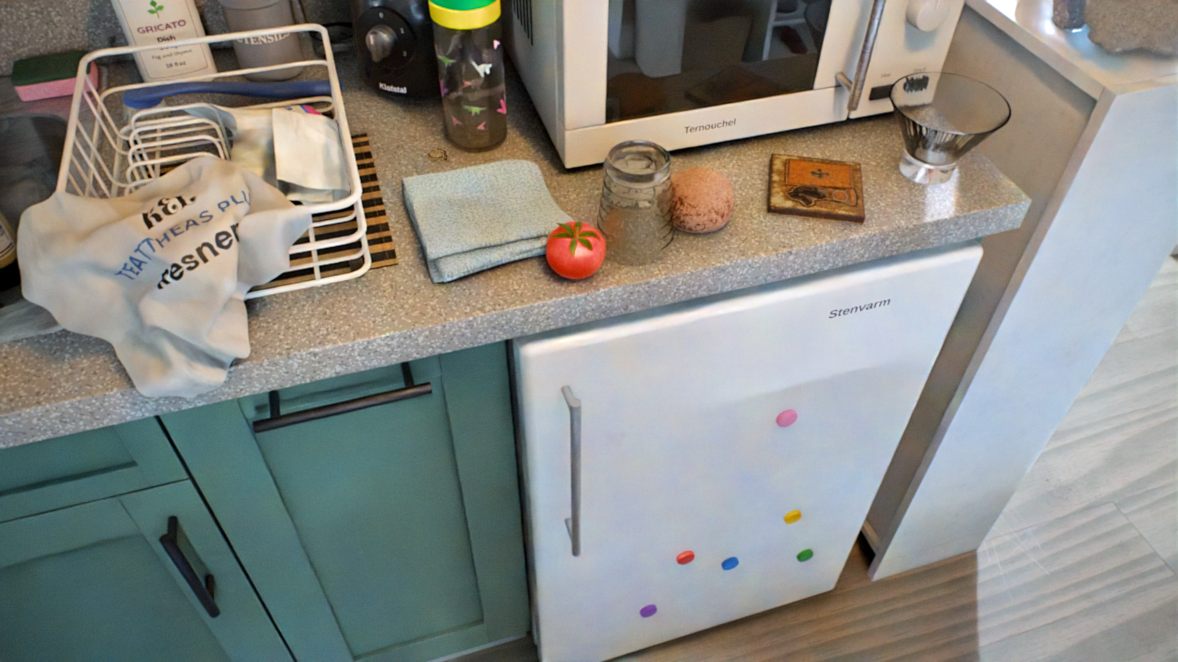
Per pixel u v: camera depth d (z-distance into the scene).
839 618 1.560
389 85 1.028
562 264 0.809
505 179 0.905
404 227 0.884
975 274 1.162
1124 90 0.883
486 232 0.845
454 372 0.899
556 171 0.956
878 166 0.973
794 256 0.877
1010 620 1.564
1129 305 1.186
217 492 0.915
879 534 1.568
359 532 1.059
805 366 1.026
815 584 1.510
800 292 0.928
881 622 1.557
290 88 1.034
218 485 0.908
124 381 0.735
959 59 1.104
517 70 1.071
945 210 0.919
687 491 1.145
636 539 1.194
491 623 1.316
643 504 1.133
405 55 0.992
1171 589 1.612
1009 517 1.714
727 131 0.968
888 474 1.492
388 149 0.980
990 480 1.455
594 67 0.858
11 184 1.058
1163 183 1.009
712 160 0.976
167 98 1.047
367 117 1.025
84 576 0.955
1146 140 0.943
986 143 1.089
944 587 1.606
